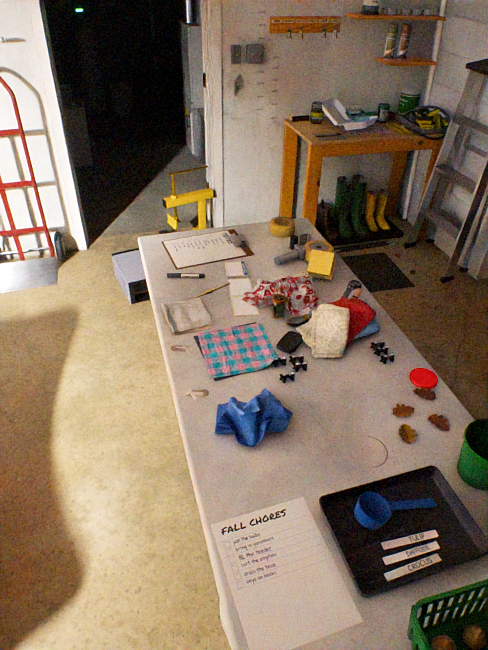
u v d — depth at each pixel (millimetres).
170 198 3233
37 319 2767
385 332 1542
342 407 1292
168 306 1611
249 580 934
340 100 3238
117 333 2678
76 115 4242
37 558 1690
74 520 1809
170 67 6078
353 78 3168
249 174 3394
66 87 5369
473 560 966
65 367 2461
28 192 3056
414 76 3267
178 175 4480
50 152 2945
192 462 1151
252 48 2849
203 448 1182
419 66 3233
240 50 2838
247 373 1389
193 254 1897
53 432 2134
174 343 1487
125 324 2741
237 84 3000
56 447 2071
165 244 1957
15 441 2091
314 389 1343
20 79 2660
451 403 1306
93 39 5442
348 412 1278
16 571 1650
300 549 985
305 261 1871
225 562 962
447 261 3334
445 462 1156
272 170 3422
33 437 2110
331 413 1275
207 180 3538
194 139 4730
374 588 921
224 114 3093
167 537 1765
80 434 2129
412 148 3057
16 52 2574
